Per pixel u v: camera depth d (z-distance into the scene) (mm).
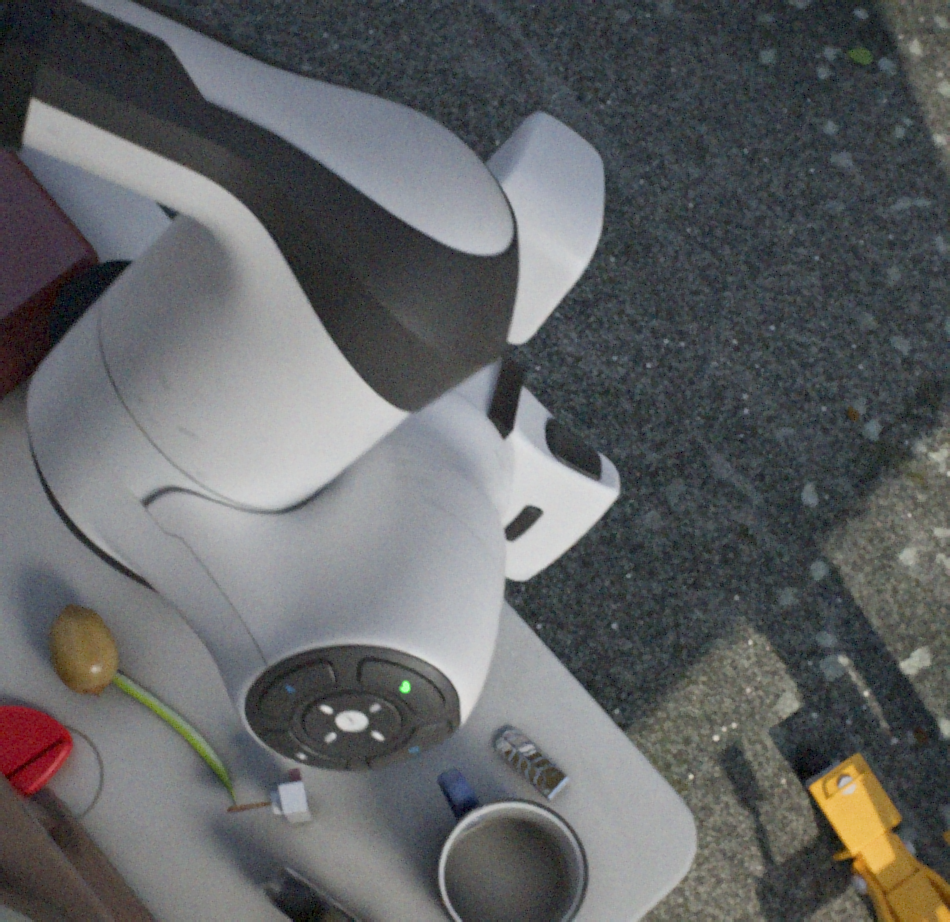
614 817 924
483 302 426
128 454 449
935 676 1718
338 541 471
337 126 410
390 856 910
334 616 449
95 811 909
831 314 1866
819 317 1864
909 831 1656
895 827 1657
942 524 1781
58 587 955
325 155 403
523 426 570
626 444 1795
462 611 473
